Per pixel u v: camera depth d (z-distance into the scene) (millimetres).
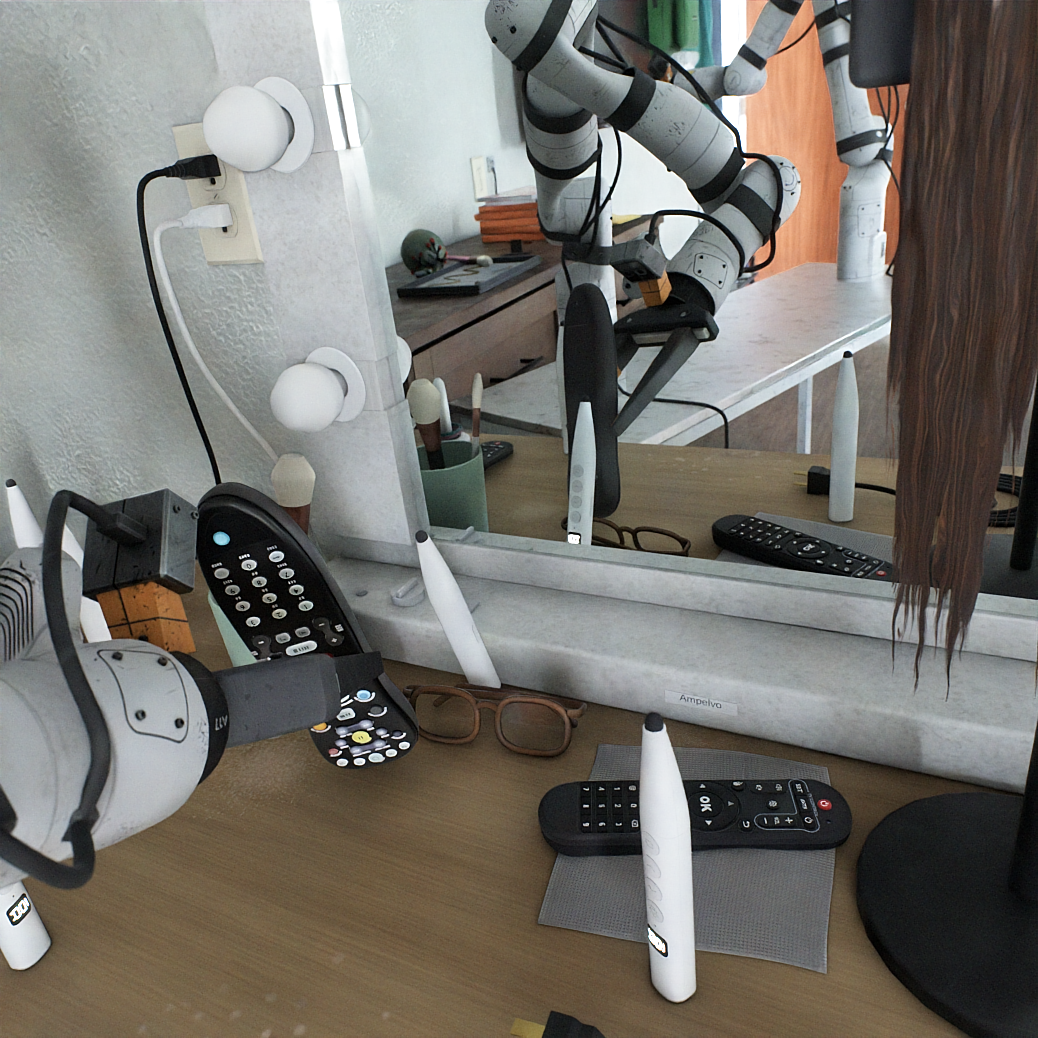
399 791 572
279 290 678
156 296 708
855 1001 406
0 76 801
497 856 512
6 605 335
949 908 424
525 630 648
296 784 591
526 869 501
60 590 284
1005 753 497
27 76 785
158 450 932
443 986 439
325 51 580
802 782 514
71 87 767
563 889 483
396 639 698
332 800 572
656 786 361
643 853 389
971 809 482
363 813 558
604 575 667
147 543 364
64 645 274
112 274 846
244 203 728
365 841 536
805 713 548
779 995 414
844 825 483
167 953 478
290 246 654
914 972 403
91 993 461
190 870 532
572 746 592
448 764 591
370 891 500
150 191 777
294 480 636
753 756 560
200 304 809
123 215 805
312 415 647
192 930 490
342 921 483
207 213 719
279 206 643
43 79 778
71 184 819
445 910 482
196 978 461
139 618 362
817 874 471
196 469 916
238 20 591
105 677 300
